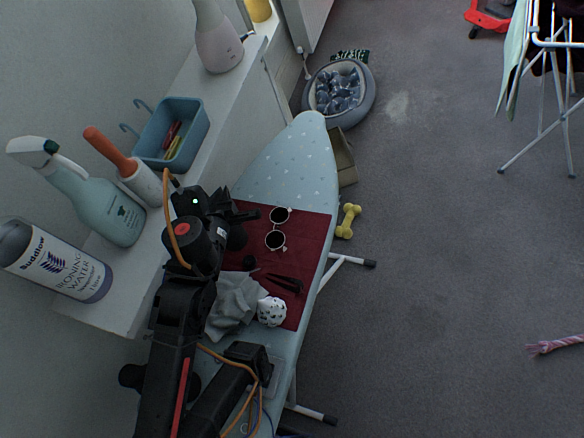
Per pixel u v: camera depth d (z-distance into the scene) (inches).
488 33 91.69
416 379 63.07
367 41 100.58
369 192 80.67
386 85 92.34
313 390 66.31
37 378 28.78
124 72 31.70
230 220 27.00
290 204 43.92
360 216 78.74
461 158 78.81
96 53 29.00
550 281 64.43
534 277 65.36
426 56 93.28
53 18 25.53
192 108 32.37
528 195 71.90
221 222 26.43
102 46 29.37
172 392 21.26
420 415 60.64
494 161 76.68
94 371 33.88
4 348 26.10
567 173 71.84
